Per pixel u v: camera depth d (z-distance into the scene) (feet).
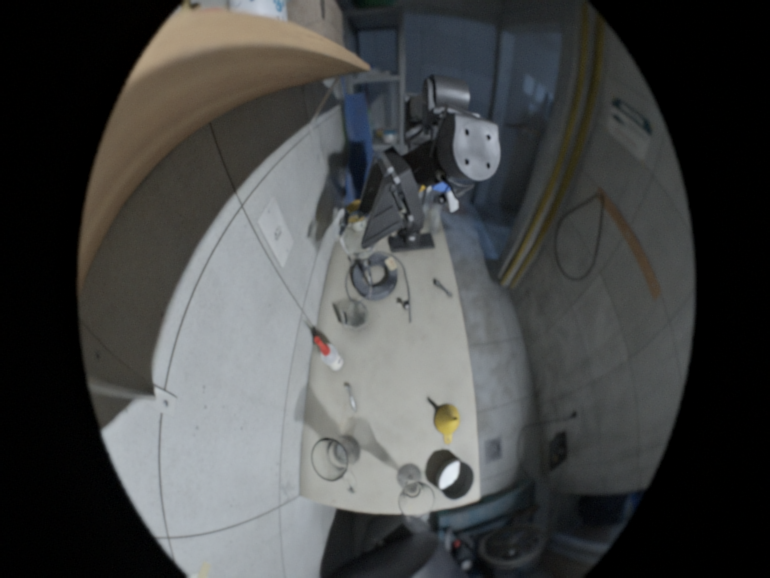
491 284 5.152
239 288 0.764
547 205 2.518
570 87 0.888
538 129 4.240
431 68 3.718
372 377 1.544
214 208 0.542
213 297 0.573
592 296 1.791
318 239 1.918
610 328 1.281
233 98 0.307
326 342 1.726
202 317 0.497
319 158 1.772
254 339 0.872
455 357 1.592
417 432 1.278
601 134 0.855
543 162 2.771
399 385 1.498
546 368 3.025
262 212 0.916
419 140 1.313
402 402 1.419
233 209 0.677
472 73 3.565
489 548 1.068
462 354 1.600
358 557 1.152
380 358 1.633
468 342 4.282
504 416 3.203
